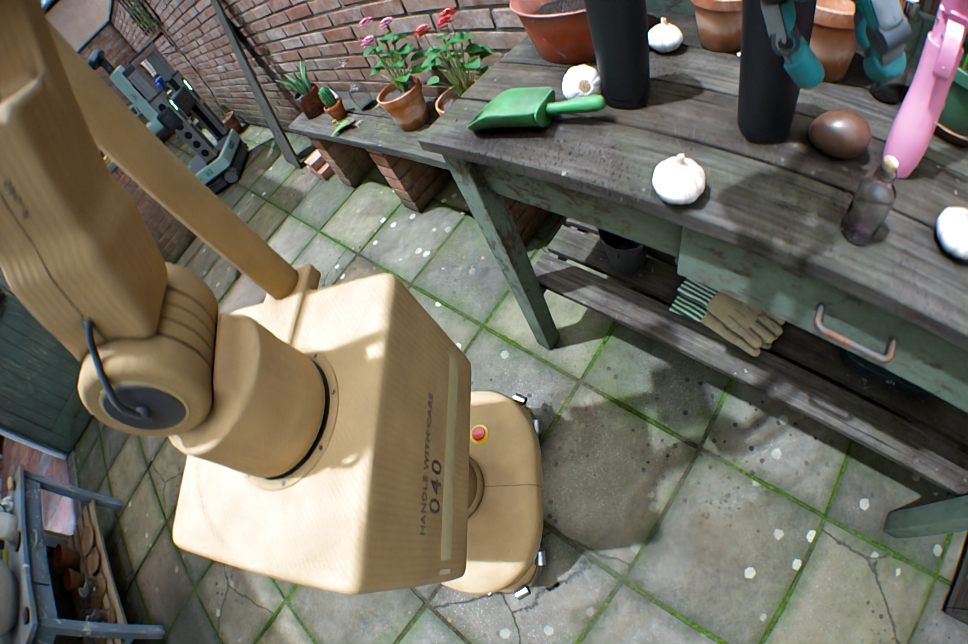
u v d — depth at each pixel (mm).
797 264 358
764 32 312
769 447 927
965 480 472
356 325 474
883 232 320
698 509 923
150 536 1465
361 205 2047
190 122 2438
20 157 128
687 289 895
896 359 358
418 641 969
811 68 232
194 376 275
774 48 237
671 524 929
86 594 1121
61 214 161
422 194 1798
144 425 276
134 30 3304
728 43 516
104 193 199
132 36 3615
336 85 1857
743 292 485
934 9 332
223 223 424
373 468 384
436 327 591
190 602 1231
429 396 530
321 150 1960
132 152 313
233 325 354
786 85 346
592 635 853
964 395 299
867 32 168
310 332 495
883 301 302
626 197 465
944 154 322
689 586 836
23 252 160
